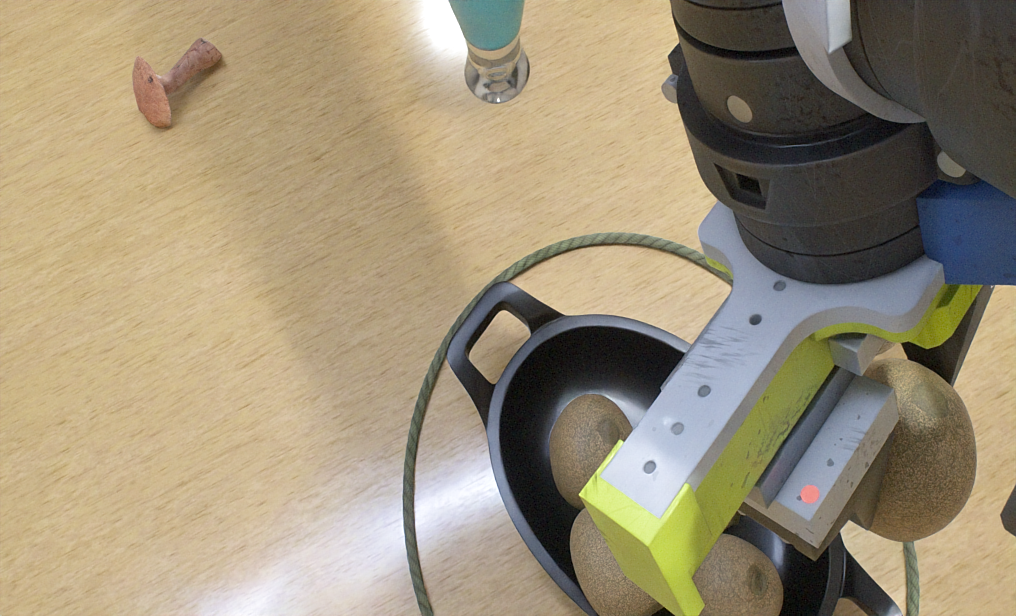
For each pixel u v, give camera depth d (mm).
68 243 520
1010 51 97
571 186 511
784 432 210
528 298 441
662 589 197
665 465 192
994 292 473
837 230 190
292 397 479
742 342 203
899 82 125
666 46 540
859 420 216
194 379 486
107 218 524
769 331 201
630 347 452
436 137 528
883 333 196
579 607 432
